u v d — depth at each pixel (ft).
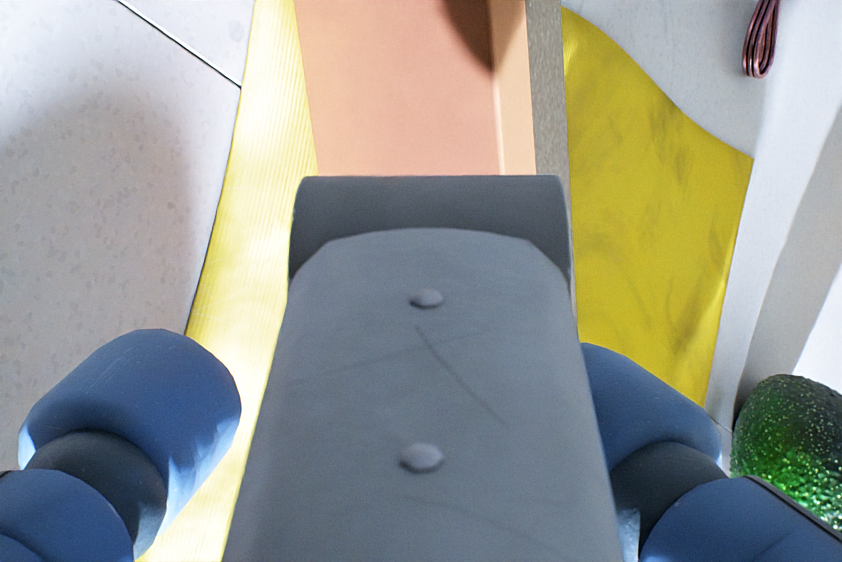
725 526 0.405
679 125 1.275
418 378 0.204
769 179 1.541
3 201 0.618
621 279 1.227
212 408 0.511
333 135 0.781
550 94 0.731
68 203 0.651
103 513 0.432
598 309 1.196
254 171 0.758
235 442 0.787
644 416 0.459
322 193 0.282
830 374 1.921
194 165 0.722
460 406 0.196
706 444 0.477
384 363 0.209
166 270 0.718
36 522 0.412
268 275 0.785
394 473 0.179
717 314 1.460
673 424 0.462
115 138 0.670
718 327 1.470
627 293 1.244
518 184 0.284
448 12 0.681
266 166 0.766
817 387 1.523
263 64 0.749
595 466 0.195
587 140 1.113
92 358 0.513
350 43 0.739
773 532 0.399
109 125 0.665
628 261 1.233
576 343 0.233
